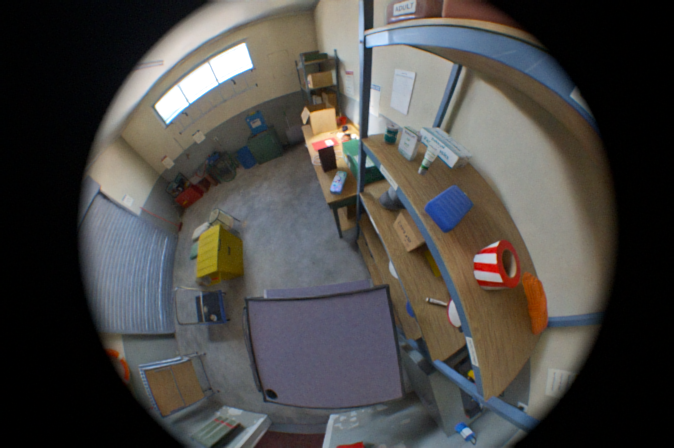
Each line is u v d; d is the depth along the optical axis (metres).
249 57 0.791
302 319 0.462
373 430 0.445
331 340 0.427
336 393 0.319
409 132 0.335
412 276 0.595
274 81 1.404
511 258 0.191
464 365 0.394
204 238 1.219
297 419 0.674
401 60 0.389
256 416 0.558
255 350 0.389
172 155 1.281
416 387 0.708
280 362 0.376
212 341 1.076
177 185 1.649
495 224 0.301
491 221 0.306
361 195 0.795
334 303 0.489
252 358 0.374
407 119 0.677
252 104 1.614
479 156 0.378
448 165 0.399
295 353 0.399
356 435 0.410
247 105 1.578
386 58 0.452
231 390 0.744
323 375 0.359
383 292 0.500
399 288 0.908
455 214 0.280
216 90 0.966
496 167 0.322
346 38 0.525
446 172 0.391
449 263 0.267
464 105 0.308
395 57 0.400
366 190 0.810
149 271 0.881
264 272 1.563
